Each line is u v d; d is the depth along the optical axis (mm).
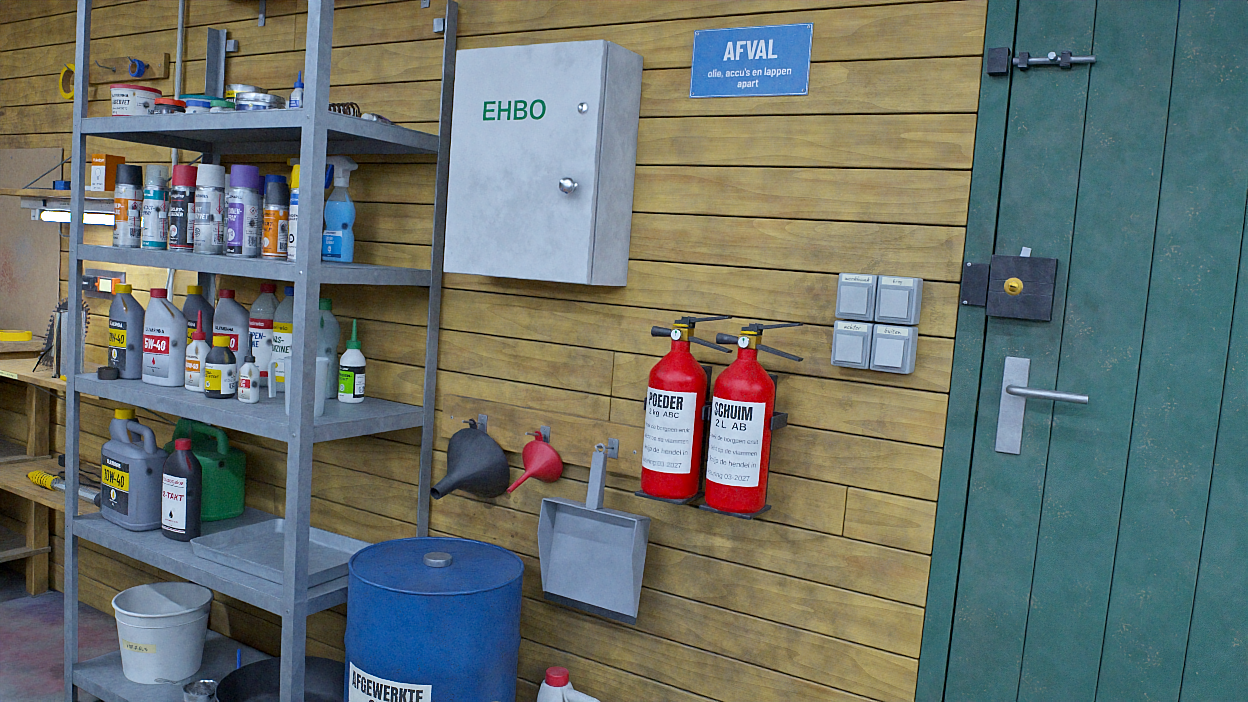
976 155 1549
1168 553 1427
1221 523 1389
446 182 2111
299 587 1865
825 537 1710
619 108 1804
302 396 1821
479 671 1777
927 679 1624
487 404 2070
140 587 2404
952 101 1566
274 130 2156
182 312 2208
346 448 2335
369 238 2264
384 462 2270
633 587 1810
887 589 1655
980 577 1573
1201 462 1400
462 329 2127
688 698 1868
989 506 1562
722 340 1697
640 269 1885
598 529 1896
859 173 1652
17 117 3088
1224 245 1373
